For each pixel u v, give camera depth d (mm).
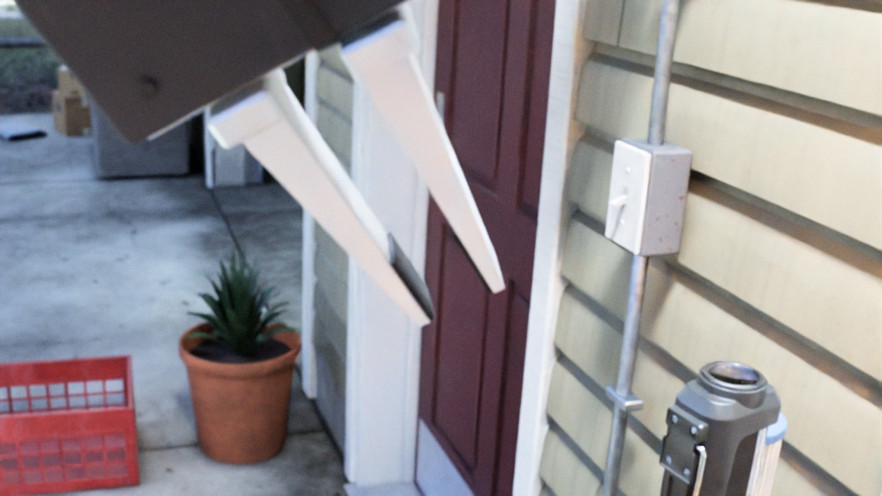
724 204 1001
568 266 1329
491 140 1966
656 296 1124
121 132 287
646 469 1164
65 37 266
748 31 931
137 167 5510
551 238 1346
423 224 2362
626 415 1146
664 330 1109
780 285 911
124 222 4715
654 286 1128
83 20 264
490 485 2075
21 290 3763
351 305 2439
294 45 278
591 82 1239
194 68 278
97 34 267
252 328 2604
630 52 1177
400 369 2483
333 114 2591
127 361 2707
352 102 2370
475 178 2090
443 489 2368
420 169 317
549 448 1422
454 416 2273
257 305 2636
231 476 2573
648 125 1114
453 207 329
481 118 2009
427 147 312
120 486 2469
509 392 1955
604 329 1255
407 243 2377
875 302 794
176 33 270
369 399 2480
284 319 3652
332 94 2558
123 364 2706
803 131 871
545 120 1727
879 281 795
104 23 265
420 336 2459
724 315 1008
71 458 2572
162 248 4366
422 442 2505
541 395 1413
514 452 1947
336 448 2751
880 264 804
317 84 2720
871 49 777
